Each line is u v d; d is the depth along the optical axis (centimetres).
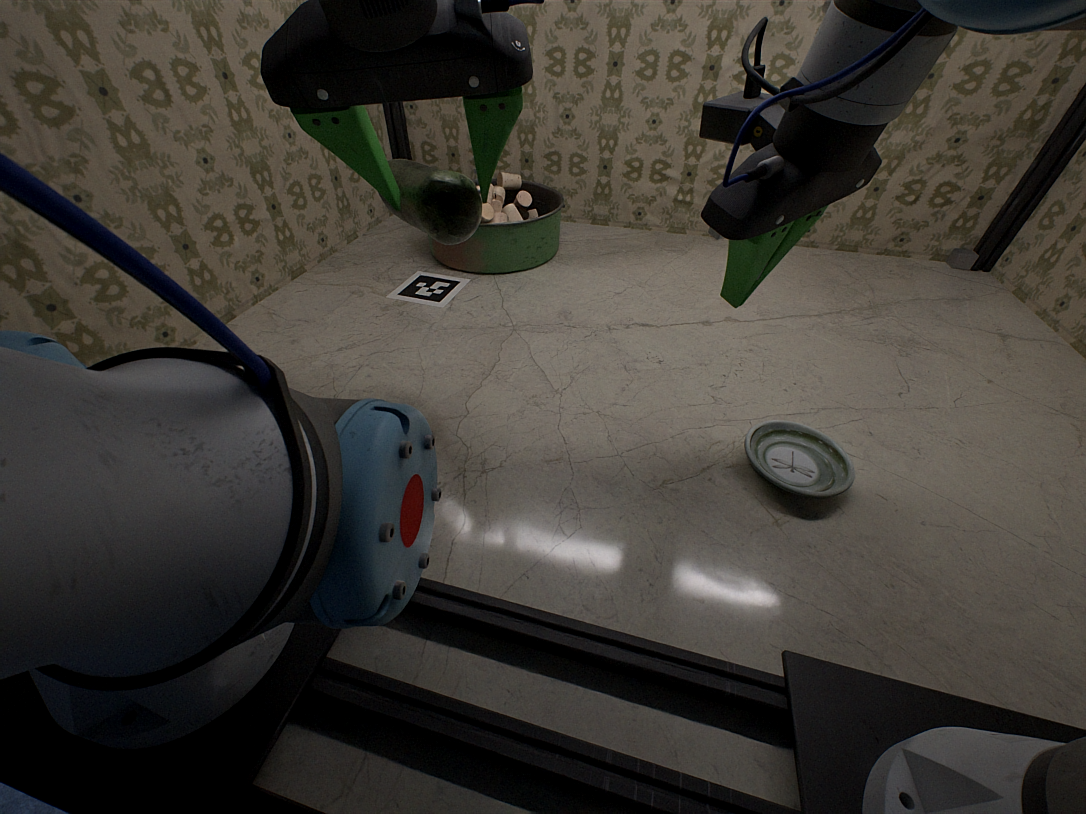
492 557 36.4
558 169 88.4
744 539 37.9
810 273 77.1
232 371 12.9
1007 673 30.4
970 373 56.0
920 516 39.9
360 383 53.0
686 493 41.5
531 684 29.6
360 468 14.8
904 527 39.0
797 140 27.4
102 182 45.9
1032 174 69.2
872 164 31.0
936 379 55.0
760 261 34.6
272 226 67.0
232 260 61.7
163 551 9.3
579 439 46.5
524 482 42.2
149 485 8.9
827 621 32.9
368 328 62.2
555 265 78.3
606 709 28.6
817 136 26.5
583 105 80.4
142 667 11.1
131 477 8.6
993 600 34.2
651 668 28.5
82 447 7.8
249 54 58.7
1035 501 41.3
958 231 78.0
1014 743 19.9
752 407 50.7
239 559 11.0
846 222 81.5
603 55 75.0
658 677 28.7
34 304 42.5
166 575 9.6
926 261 81.5
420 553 20.1
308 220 73.7
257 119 61.5
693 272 76.9
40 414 7.4
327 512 13.4
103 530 8.0
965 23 11.4
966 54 64.2
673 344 60.1
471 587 34.5
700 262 80.0
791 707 26.6
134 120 47.6
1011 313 67.5
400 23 21.8
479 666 30.3
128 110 46.9
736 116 30.8
